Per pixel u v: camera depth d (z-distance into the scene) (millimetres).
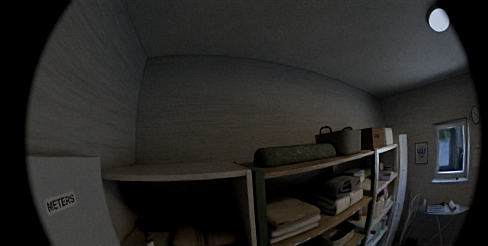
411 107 1239
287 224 510
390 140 967
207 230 491
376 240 801
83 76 196
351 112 1385
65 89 119
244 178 453
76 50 113
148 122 740
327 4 445
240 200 530
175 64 822
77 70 155
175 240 389
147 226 465
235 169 457
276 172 470
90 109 273
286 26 666
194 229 499
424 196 900
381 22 417
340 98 1334
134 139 686
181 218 667
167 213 612
